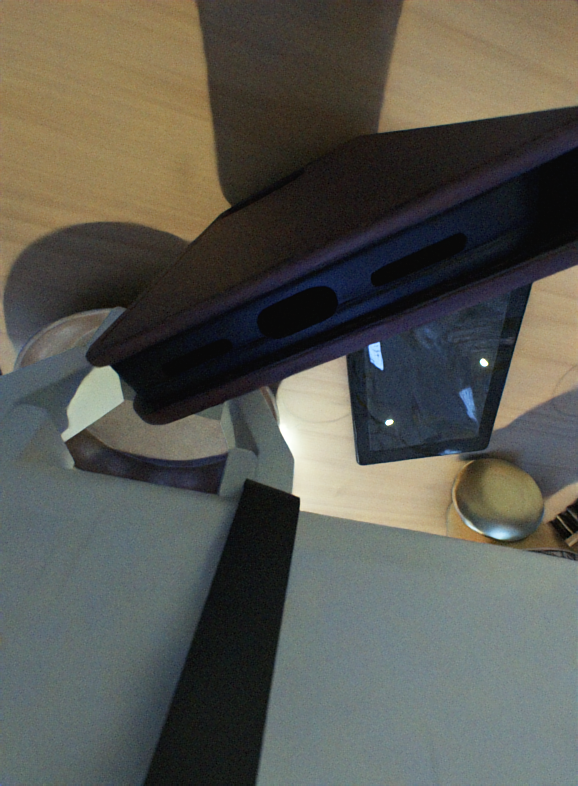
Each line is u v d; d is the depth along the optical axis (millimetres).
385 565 51
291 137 154
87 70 140
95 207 171
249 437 69
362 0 130
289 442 282
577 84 146
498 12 133
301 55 138
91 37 134
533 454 298
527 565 60
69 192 166
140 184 165
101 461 266
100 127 151
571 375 244
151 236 180
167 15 131
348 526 55
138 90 144
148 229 177
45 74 141
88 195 167
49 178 163
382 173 59
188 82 143
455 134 56
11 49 136
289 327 56
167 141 155
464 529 304
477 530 273
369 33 135
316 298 60
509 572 57
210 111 148
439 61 140
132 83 143
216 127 152
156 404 58
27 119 149
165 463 286
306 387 246
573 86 147
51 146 155
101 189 166
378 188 51
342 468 304
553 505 349
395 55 139
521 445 290
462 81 144
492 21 134
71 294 198
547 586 58
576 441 288
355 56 139
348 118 151
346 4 130
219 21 132
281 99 146
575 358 235
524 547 263
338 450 289
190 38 135
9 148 156
